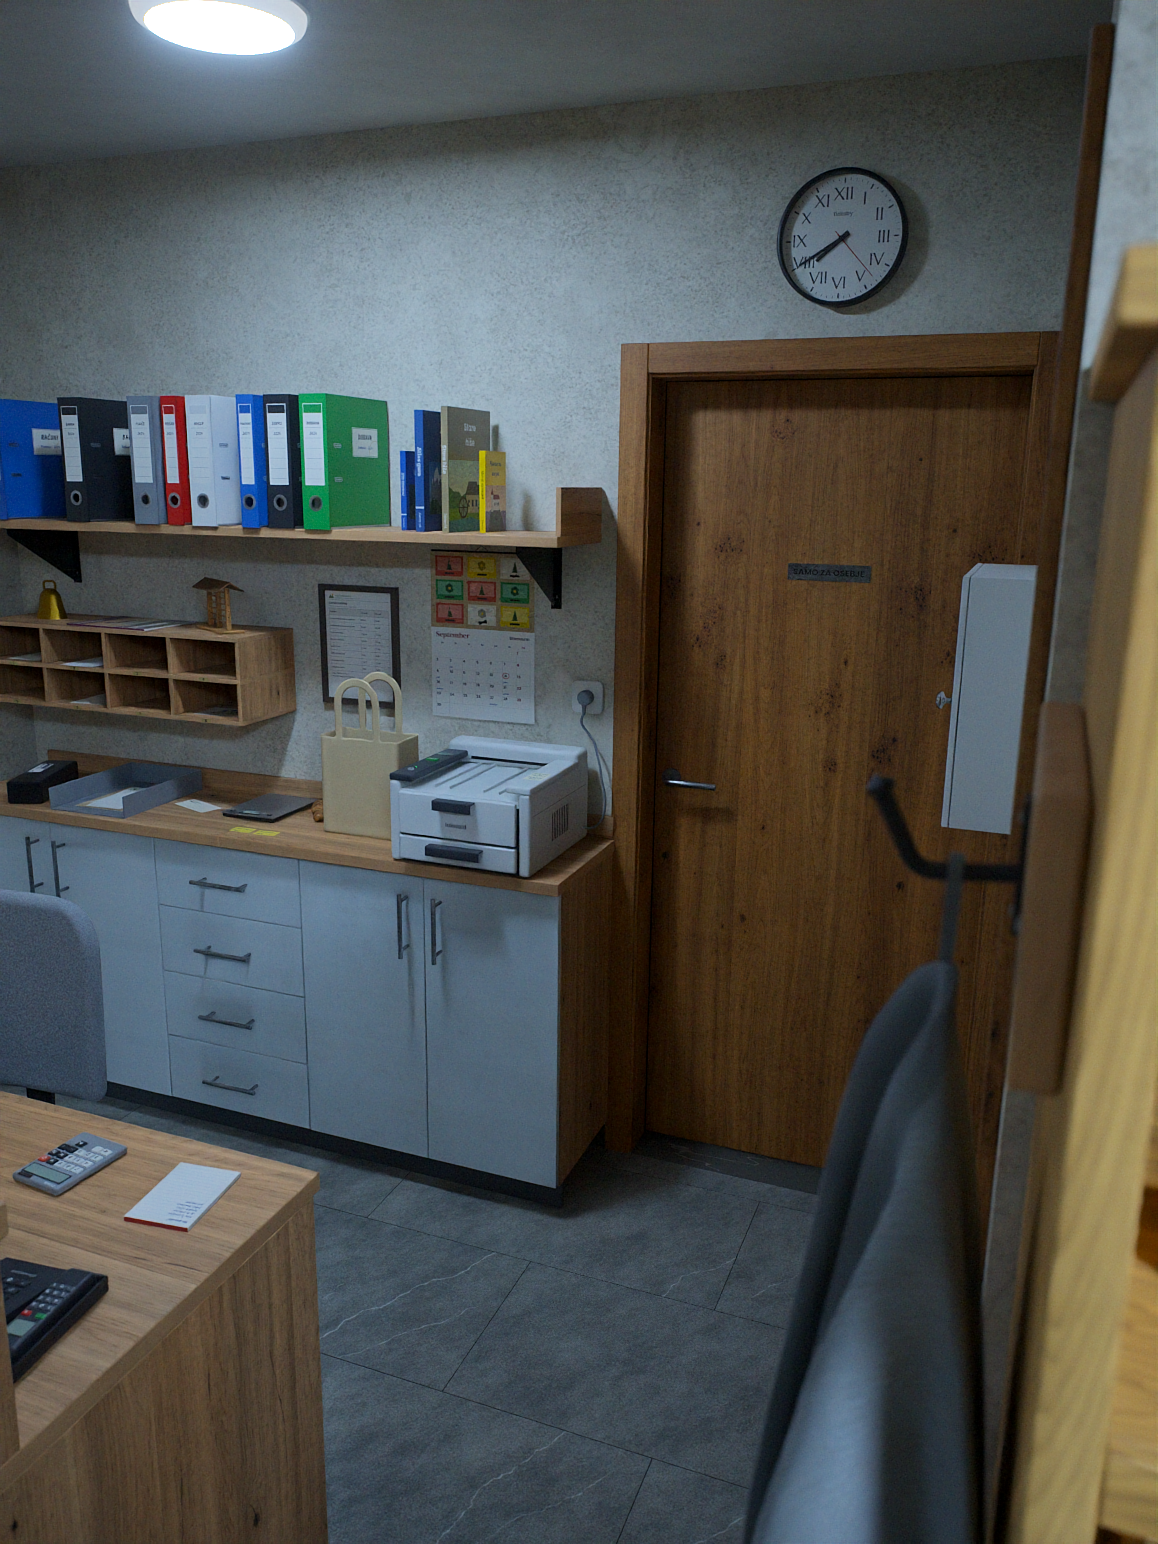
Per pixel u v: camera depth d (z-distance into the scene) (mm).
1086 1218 452
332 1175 3176
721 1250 2888
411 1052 3039
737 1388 2449
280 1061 3206
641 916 3174
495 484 2876
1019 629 2135
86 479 3141
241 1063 3258
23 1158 1913
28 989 2338
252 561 3354
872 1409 599
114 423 3212
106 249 3312
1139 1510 469
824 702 2957
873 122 2543
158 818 3243
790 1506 609
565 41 2347
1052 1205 488
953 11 2172
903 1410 603
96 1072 2312
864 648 2894
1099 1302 457
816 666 2946
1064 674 751
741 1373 2490
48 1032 2333
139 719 3623
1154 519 394
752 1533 739
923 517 2780
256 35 2169
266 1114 3264
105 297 3346
